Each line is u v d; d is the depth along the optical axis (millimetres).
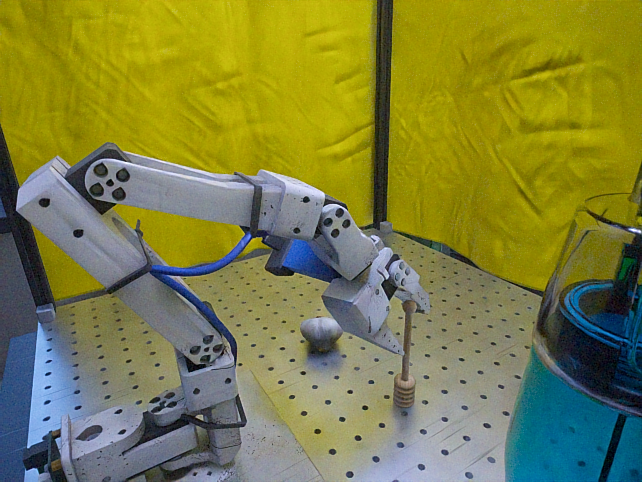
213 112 629
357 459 337
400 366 443
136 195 212
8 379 447
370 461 335
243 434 353
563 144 513
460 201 688
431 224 762
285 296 592
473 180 651
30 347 500
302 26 667
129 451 267
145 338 505
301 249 350
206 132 635
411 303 352
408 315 357
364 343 483
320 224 270
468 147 649
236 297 593
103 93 544
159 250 647
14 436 374
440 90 676
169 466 294
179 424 284
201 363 260
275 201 251
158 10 561
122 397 412
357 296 302
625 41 446
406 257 705
